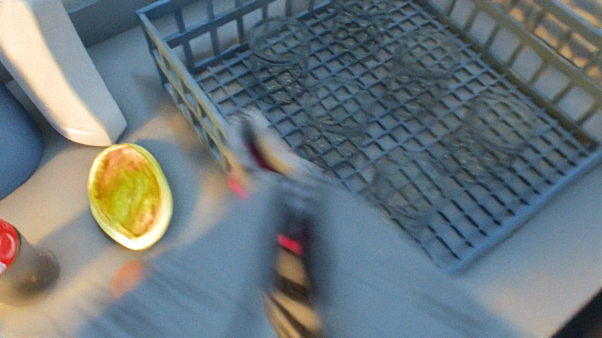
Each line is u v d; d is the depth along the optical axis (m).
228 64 0.580
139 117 0.546
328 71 0.587
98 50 0.596
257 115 0.138
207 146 0.511
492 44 0.622
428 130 0.543
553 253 0.476
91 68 0.447
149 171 0.488
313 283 0.071
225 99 0.554
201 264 0.053
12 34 0.369
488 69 0.590
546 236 0.485
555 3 0.484
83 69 0.436
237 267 0.053
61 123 0.493
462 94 0.577
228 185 0.504
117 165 0.492
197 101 0.432
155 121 0.543
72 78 0.424
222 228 0.065
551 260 0.472
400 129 0.548
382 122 0.544
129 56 0.593
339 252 0.058
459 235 0.483
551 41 0.602
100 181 0.480
